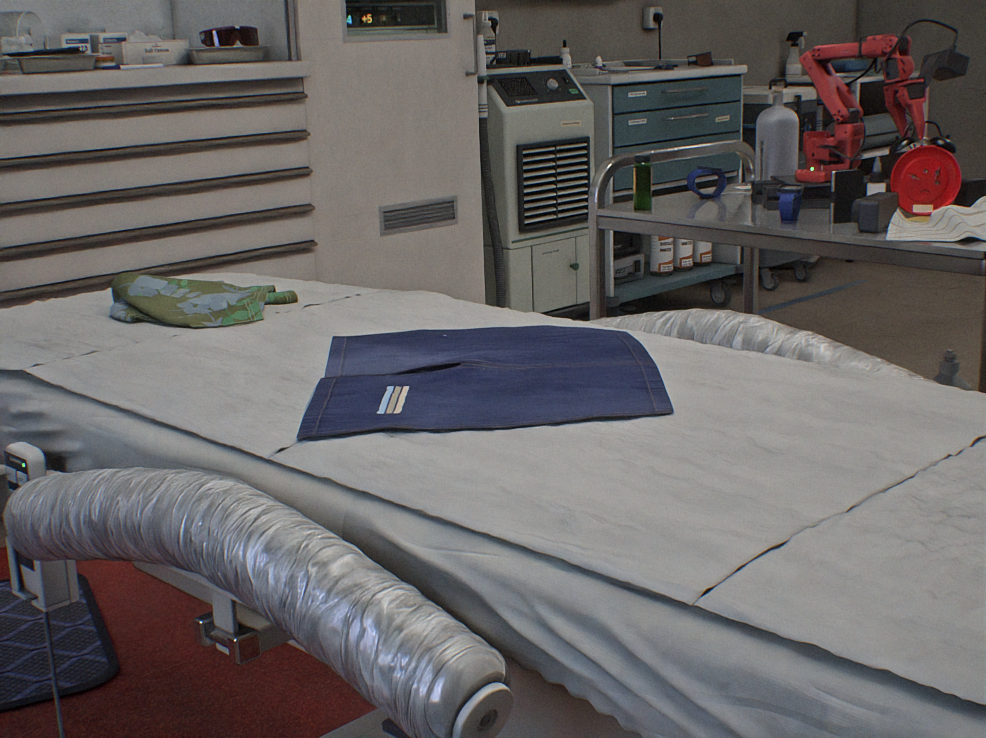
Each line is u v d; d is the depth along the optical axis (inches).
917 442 45.68
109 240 121.16
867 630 32.35
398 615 37.91
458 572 39.76
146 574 107.31
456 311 68.99
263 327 66.49
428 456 45.83
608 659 35.82
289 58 134.10
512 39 187.10
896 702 30.44
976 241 78.23
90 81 116.15
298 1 132.12
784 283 215.07
